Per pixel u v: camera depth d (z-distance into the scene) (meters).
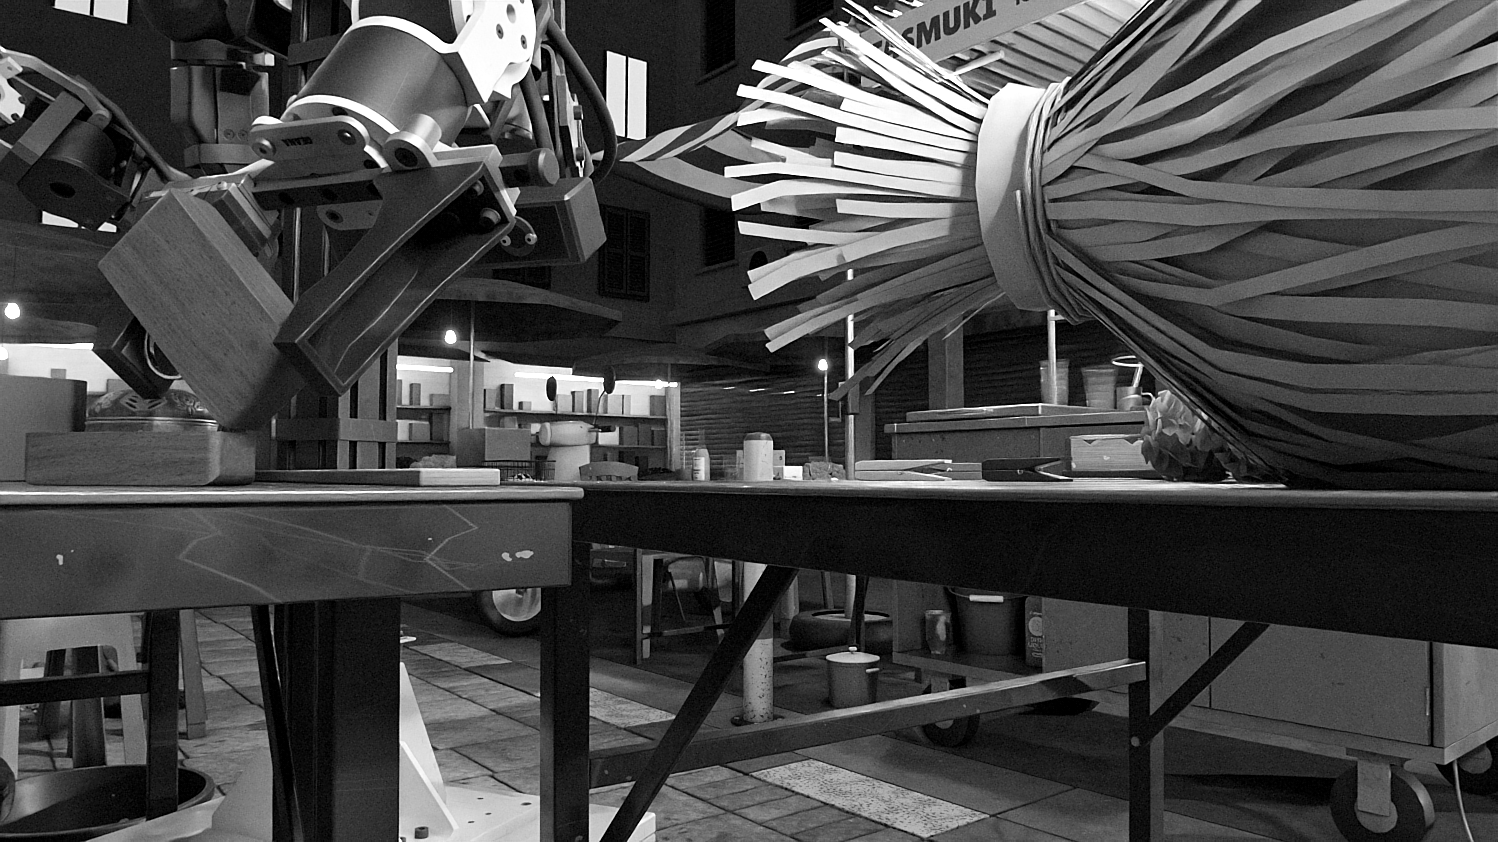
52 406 0.482
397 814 0.377
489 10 0.408
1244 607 0.247
